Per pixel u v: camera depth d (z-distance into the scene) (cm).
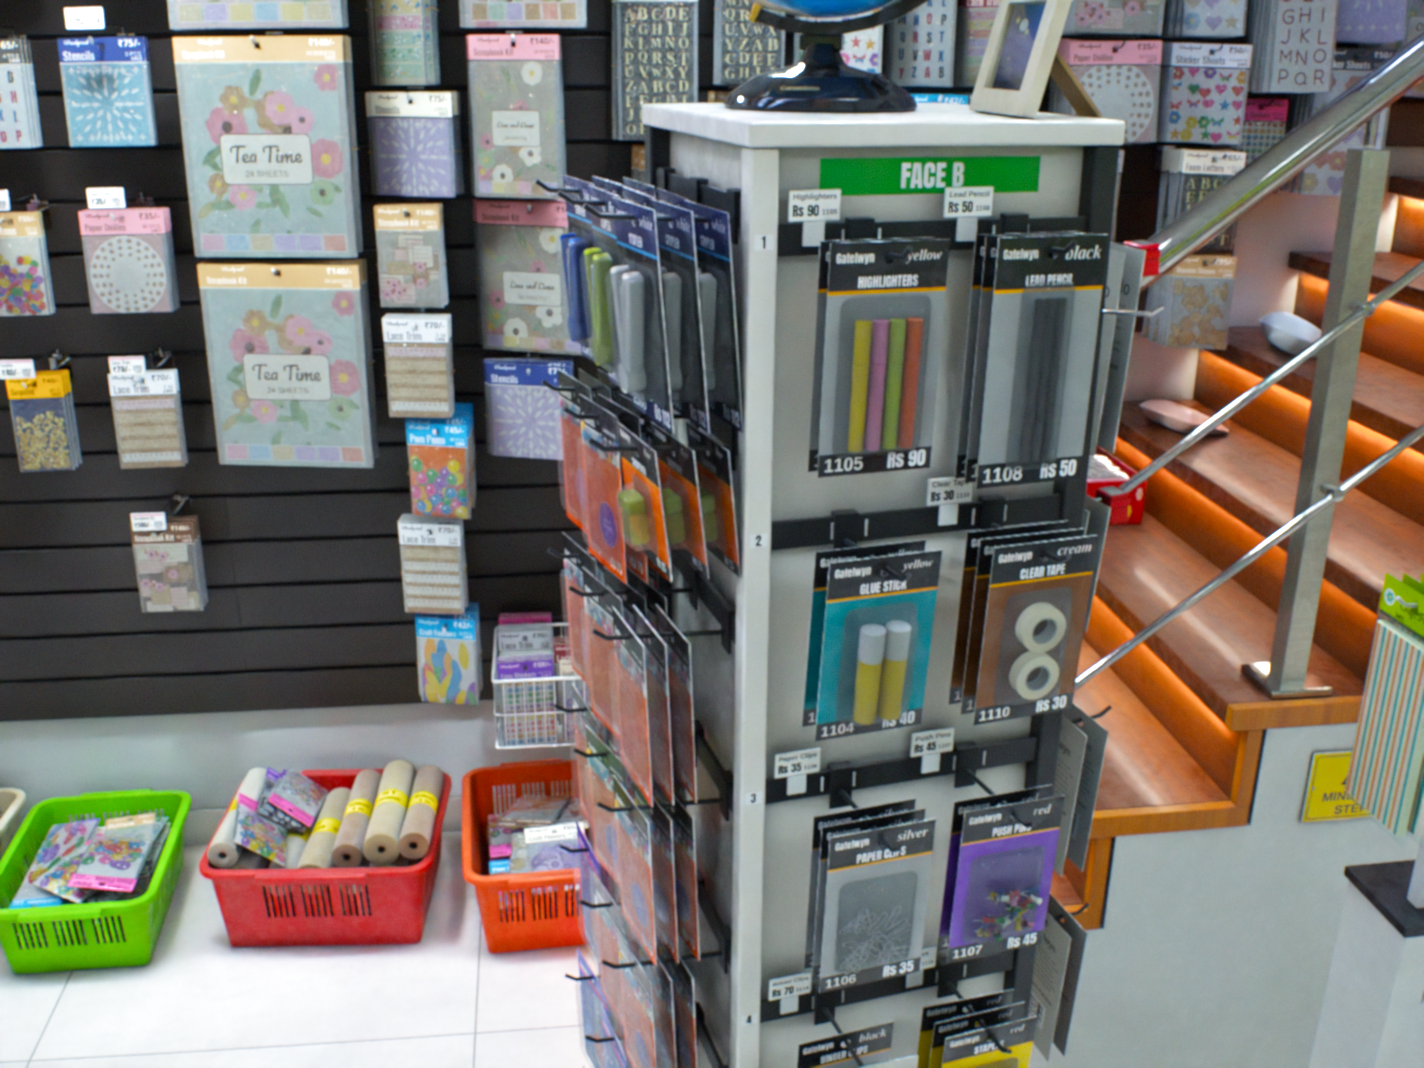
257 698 292.3
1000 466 113.6
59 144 249.9
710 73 261.3
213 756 297.5
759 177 104.6
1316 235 290.4
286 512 279.4
